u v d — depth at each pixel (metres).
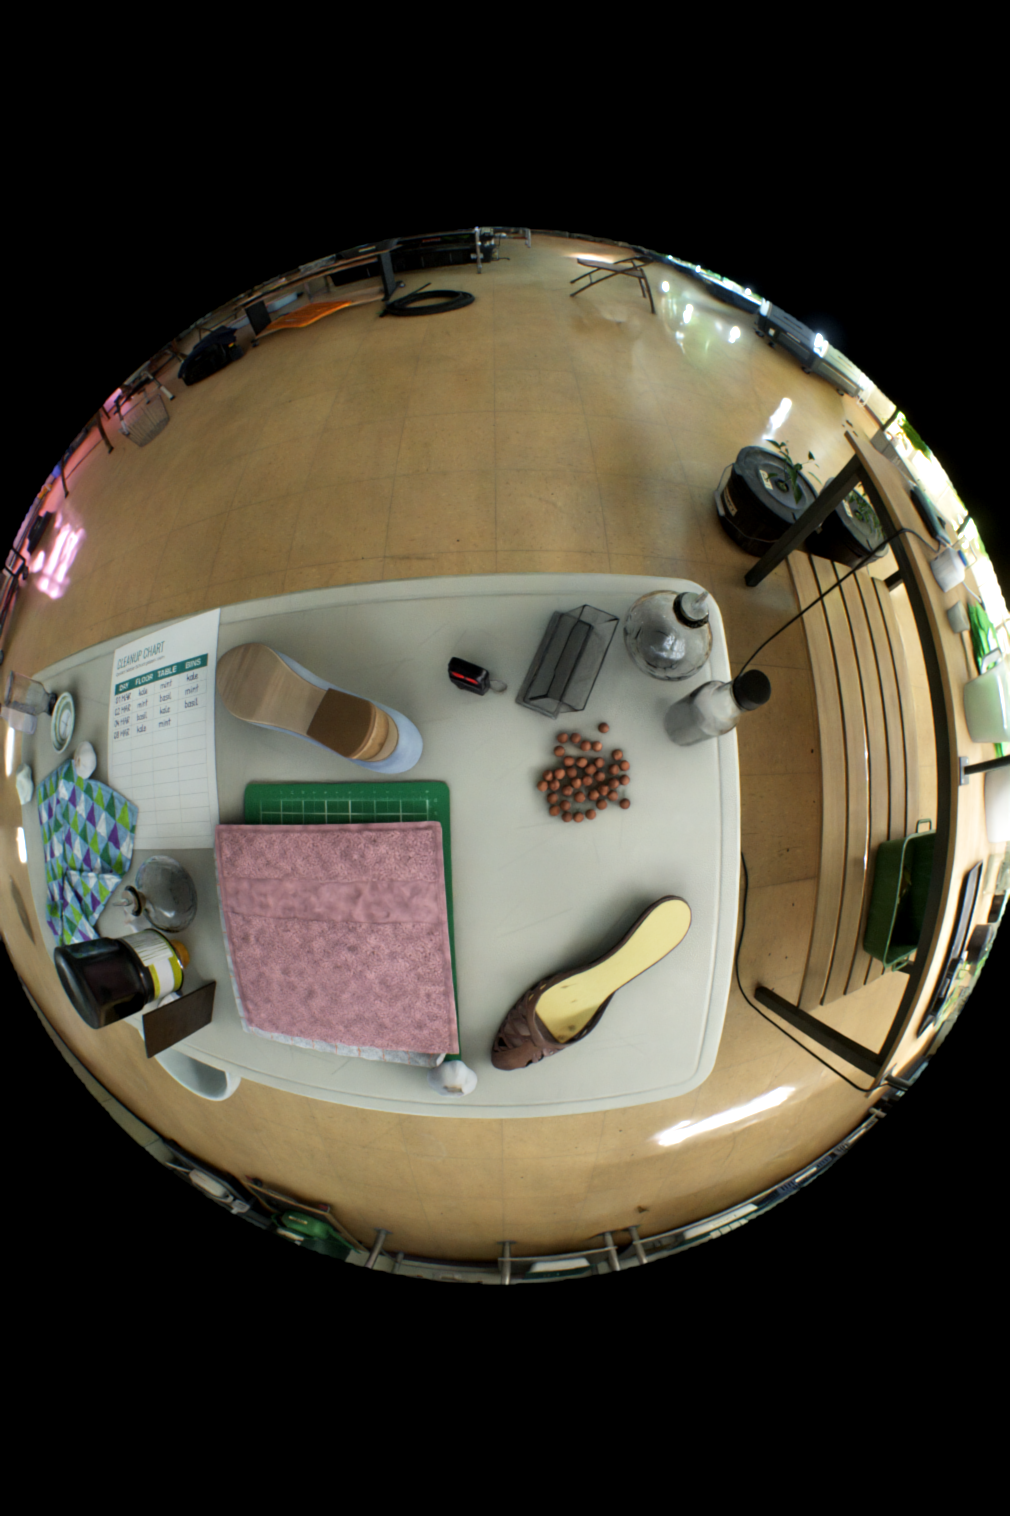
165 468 1.381
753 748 1.217
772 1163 1.009
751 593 1.263
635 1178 1.062
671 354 1.402
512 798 0.477
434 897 0.449
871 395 1.089
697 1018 0.449
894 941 0.885
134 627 1.290
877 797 0.959
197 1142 1.054
